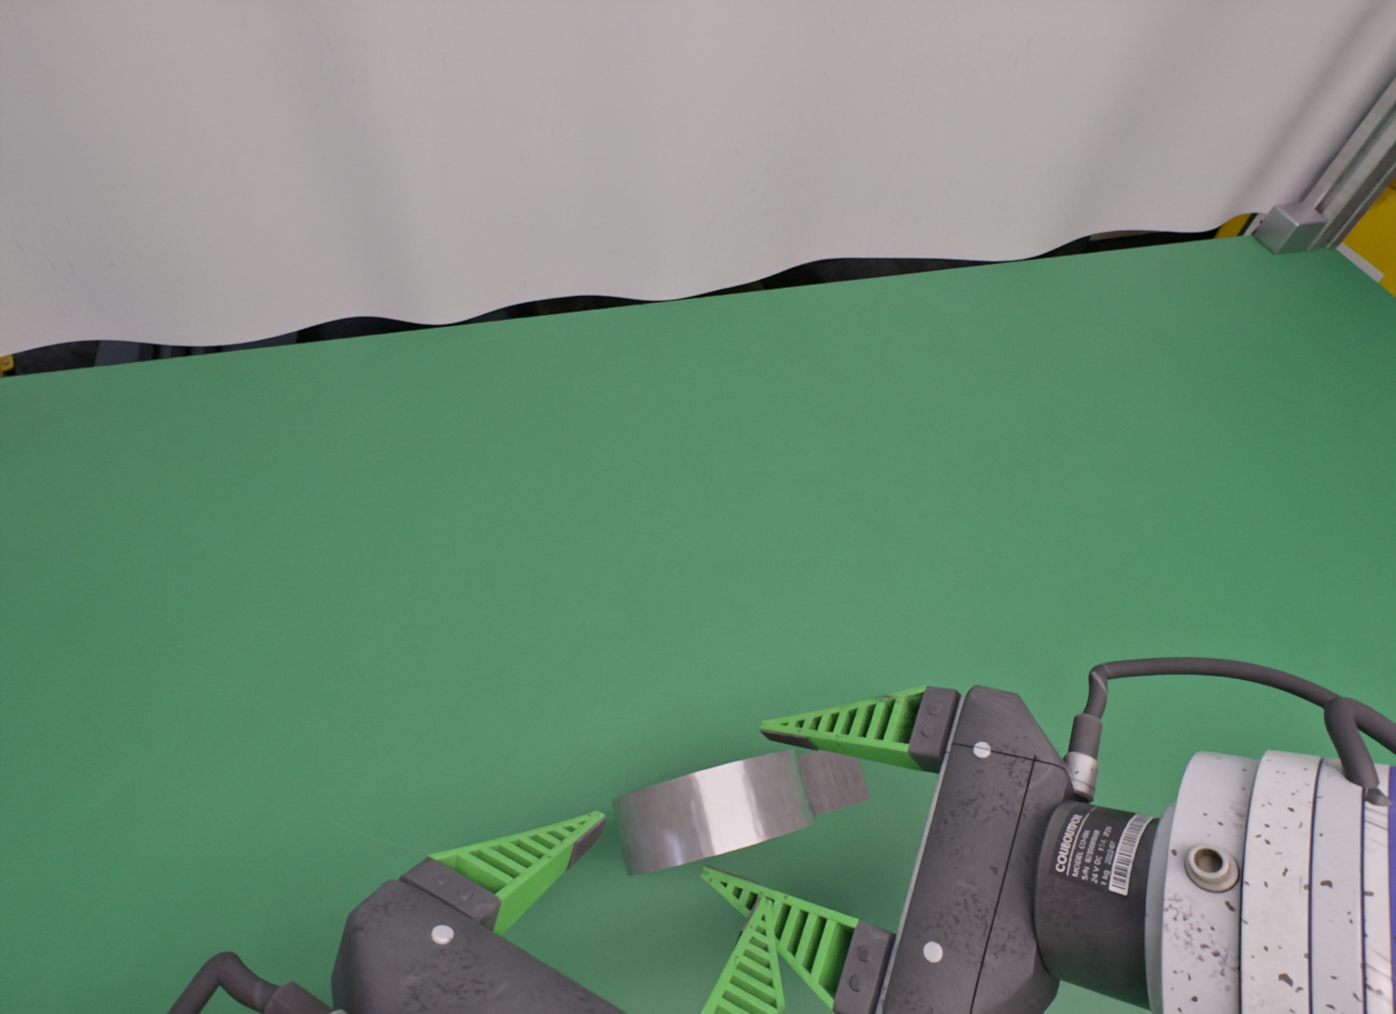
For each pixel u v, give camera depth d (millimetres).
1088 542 574
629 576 533
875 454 614
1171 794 464
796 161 658
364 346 653
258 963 385
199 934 391
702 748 463
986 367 684
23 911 392
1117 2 602
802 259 755
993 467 613
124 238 565
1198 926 185
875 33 602
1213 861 190
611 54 551
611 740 463
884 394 656
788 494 584
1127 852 220
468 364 647
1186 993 184
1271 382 695
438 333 668
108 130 506
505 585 522
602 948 398
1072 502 596
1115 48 631
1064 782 254
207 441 581
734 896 300
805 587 536
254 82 519
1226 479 620
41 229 560
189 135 522
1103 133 699
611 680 486
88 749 442
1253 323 745
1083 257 794
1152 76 675
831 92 626
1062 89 652
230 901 400
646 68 556
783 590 533
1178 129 743
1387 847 173
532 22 530
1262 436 652
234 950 388
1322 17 670
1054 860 228
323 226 607
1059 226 774
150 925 392
